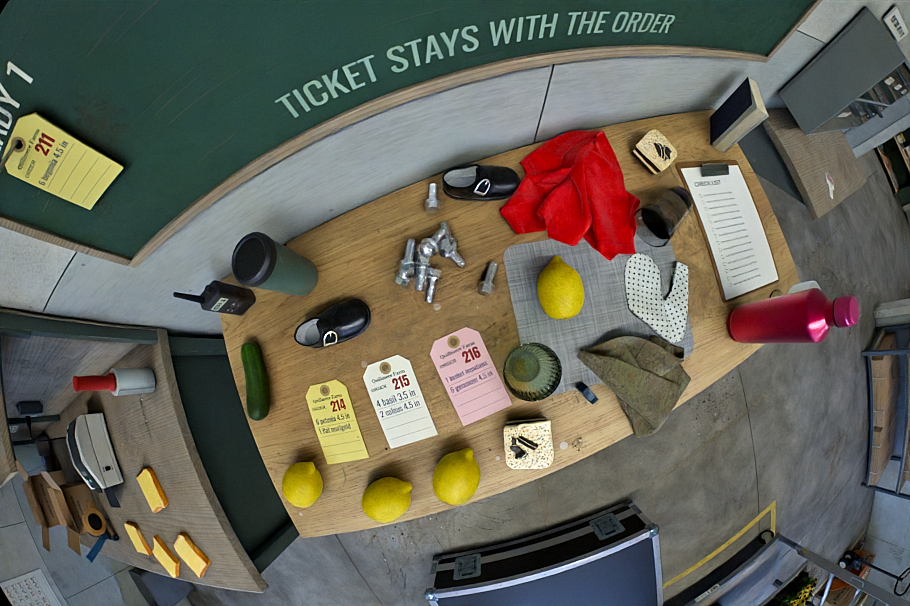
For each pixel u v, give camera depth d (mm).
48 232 119
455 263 522
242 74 185
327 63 227
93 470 359
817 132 506
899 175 1454
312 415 502
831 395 1318
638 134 576
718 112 546
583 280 532
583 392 475
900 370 1049
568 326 522
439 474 435
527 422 476
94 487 364
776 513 1218
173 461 497
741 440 1309
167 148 197
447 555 1237
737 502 1253
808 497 1213
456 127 451
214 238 414
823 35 246
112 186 173
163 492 479
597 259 537
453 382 511
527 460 454
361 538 1261
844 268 1445
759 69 423
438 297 531
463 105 404
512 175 533
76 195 129
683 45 324
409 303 530
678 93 507
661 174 563
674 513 1265
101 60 65
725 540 1216
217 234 410
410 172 526
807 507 1199
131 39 75
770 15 224
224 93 191
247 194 372
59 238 140
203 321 678
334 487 486
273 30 162
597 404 507
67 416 486
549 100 452
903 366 1012
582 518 1278
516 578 965
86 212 162
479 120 453
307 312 528
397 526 1275
